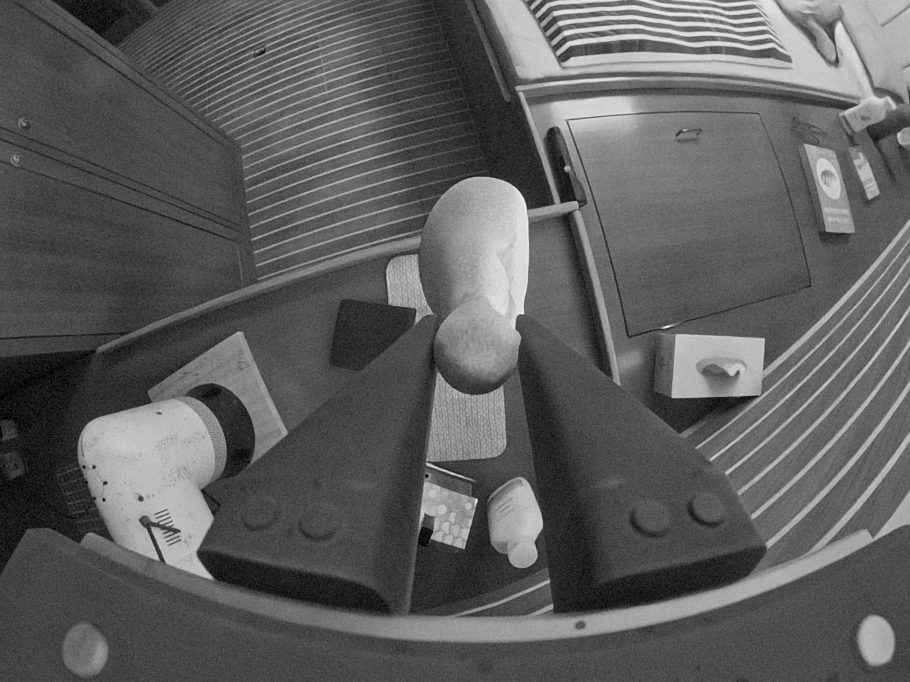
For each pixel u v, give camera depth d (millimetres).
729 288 650
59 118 429
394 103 1286
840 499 270
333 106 1296
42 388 567
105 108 569
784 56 566
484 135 1078
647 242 655
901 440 242
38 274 420
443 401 519
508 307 119
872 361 397
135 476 296
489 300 97
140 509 290
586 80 609
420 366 71
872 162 596
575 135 650
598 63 638
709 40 583
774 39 542
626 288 661
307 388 532
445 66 1270
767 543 311
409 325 498
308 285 524
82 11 946
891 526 182
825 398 434
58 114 423
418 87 1279
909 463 210
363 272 520
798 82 605
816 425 409
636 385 669
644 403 669
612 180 652
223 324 533
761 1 587
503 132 834
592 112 646
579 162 653
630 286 661
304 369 530
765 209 635
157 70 1319
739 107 624
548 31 624
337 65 1286
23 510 573
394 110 1288
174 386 527
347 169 1307
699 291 654
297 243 1328
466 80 1048
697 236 649
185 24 1299
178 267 879
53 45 345
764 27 536
